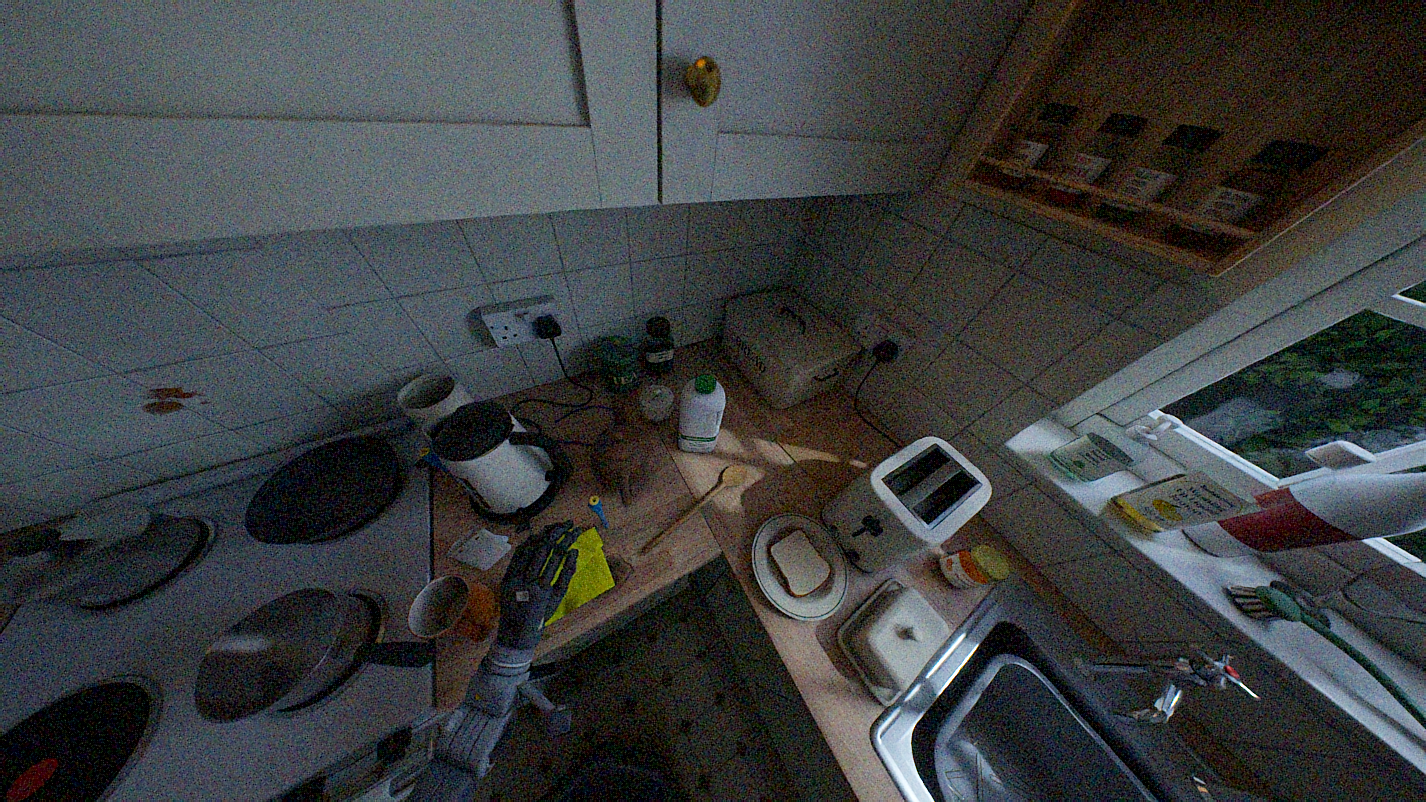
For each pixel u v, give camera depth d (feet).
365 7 0.612
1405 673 1.316
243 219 0.713
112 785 1.131
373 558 1.729
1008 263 1.732
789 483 2.341
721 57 0.934
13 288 1.118
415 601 1.390
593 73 0.827
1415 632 1.326
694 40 0.876
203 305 1.391
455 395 2.006
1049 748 1.777
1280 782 1.430
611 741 3.087
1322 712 1.275
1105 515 1.709
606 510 2.064
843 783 1.422
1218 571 1.553
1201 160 1.145
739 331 2.870
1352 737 1.229
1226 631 1.414
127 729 1.215
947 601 1.904
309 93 0.651
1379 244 1.166
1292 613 1.327
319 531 1.749
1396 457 1.285
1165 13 1.111
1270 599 1.364
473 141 0.810
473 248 1.757
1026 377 1.825
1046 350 1.709
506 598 1.306
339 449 2.004
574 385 2.757
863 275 2.542
